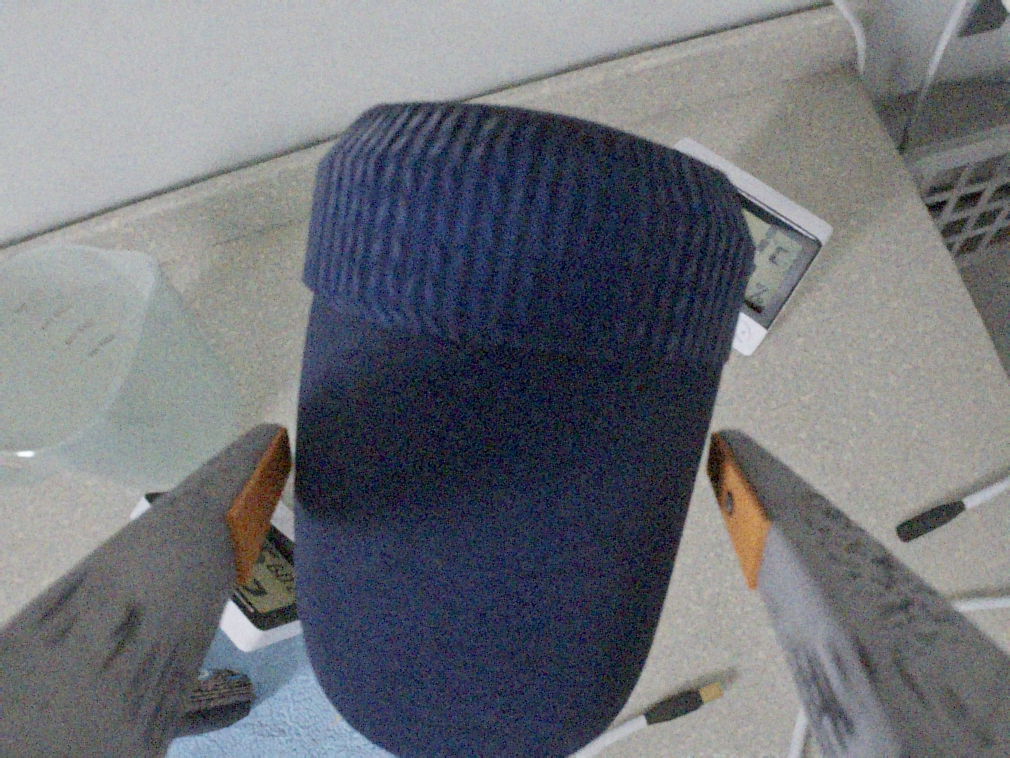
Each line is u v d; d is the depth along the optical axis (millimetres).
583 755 418
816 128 529
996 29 576
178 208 494
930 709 66
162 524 95
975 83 656
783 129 531
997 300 824
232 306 530
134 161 479
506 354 99
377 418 104
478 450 100
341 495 107
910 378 471
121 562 87
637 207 95
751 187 403
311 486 113
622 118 534
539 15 459
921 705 67
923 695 68
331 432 109
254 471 110
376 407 104
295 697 448
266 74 444
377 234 100
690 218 99
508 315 96
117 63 404
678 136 537
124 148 466
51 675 69
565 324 97
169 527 94
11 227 500
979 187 687
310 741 440
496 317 96
